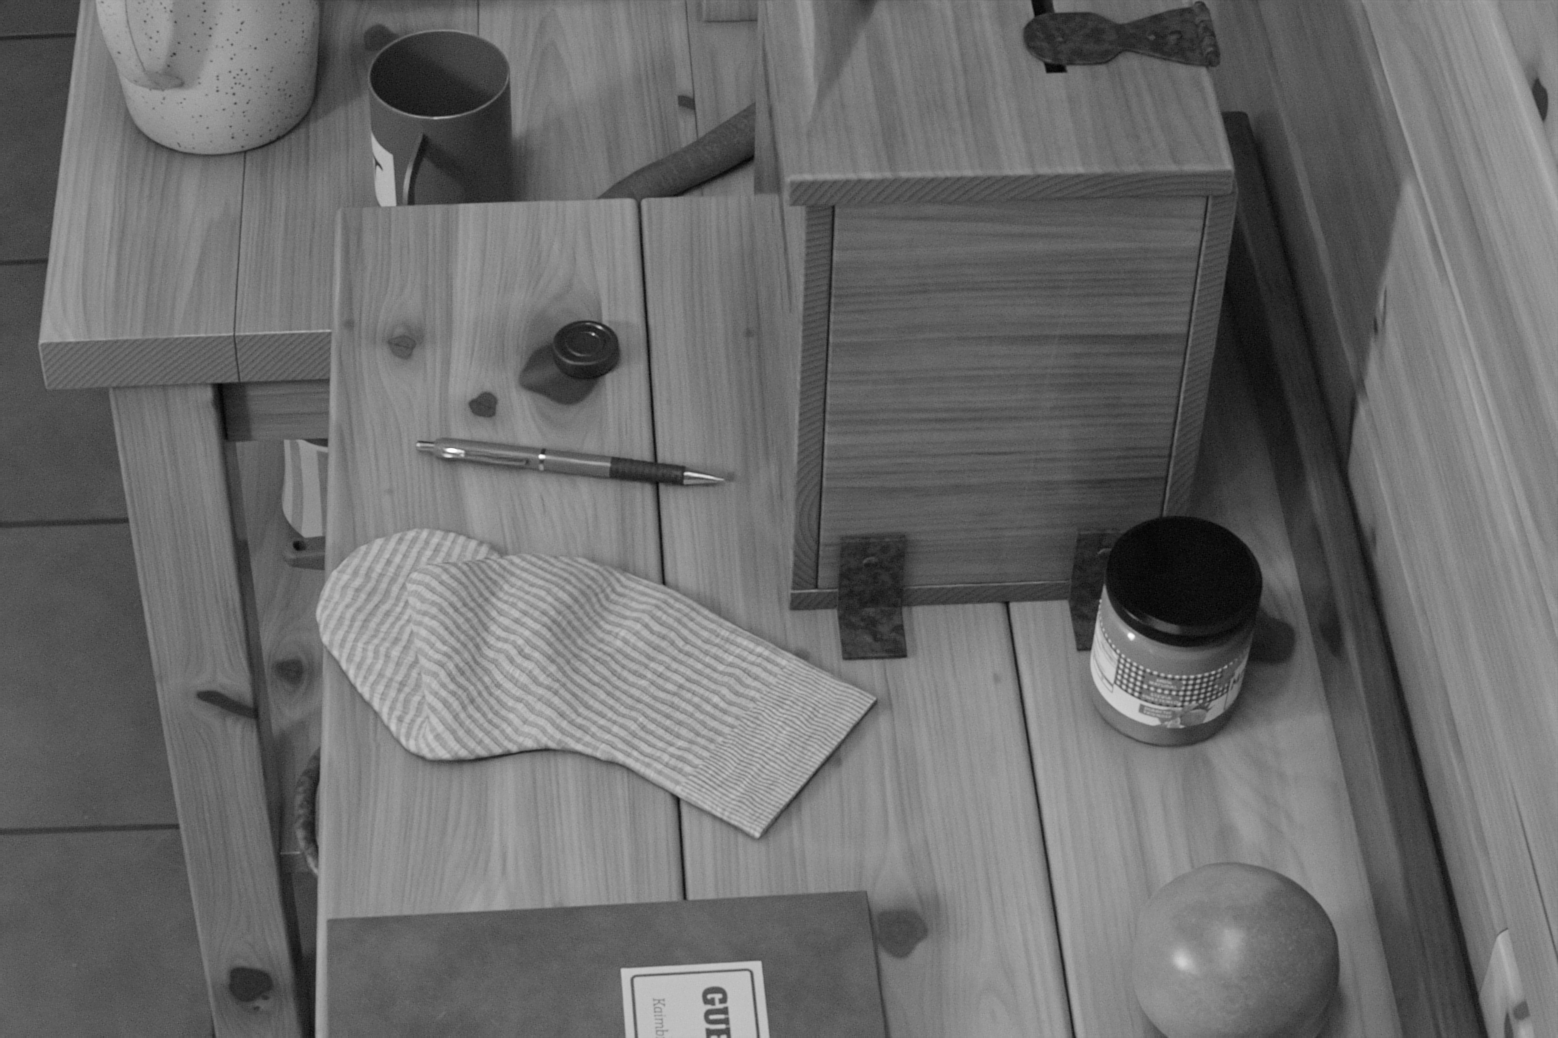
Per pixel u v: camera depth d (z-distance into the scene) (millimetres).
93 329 1827
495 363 1612
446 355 1615
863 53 1375
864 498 1460
